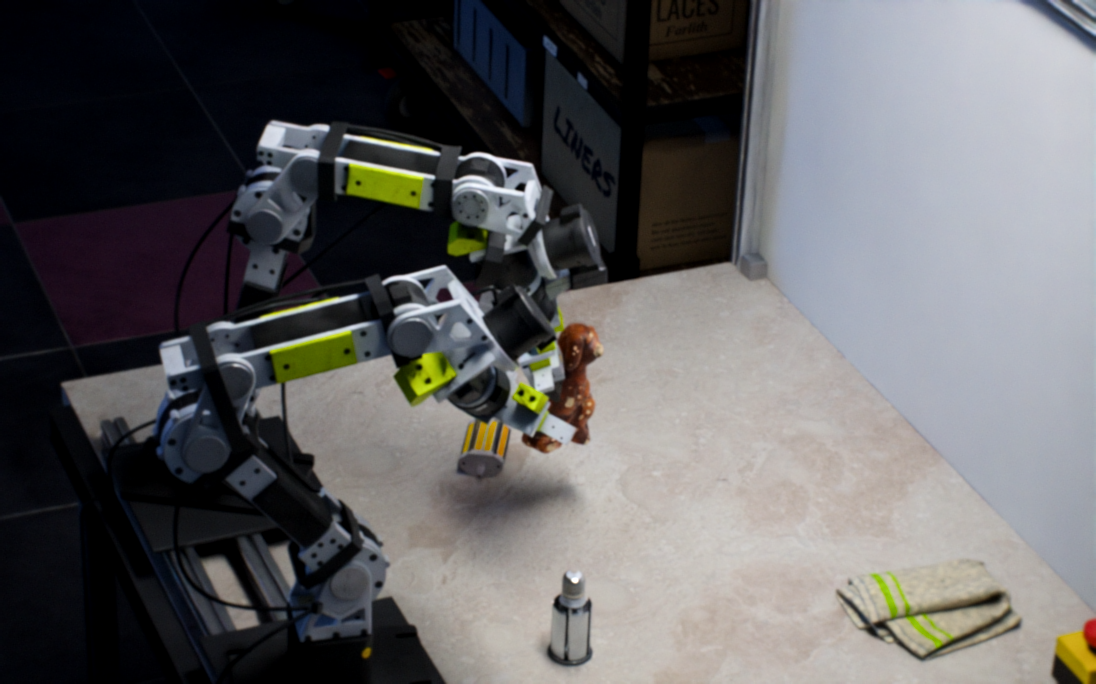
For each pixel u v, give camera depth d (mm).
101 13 6297
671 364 3622
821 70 3579
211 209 5494
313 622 2874
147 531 3183
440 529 3273
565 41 4891
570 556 3234
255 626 3033
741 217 3807
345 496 3326
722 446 3453
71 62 6064
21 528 4511
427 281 5272
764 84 3715
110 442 3361
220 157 5692
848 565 3238
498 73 5531
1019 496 3289
